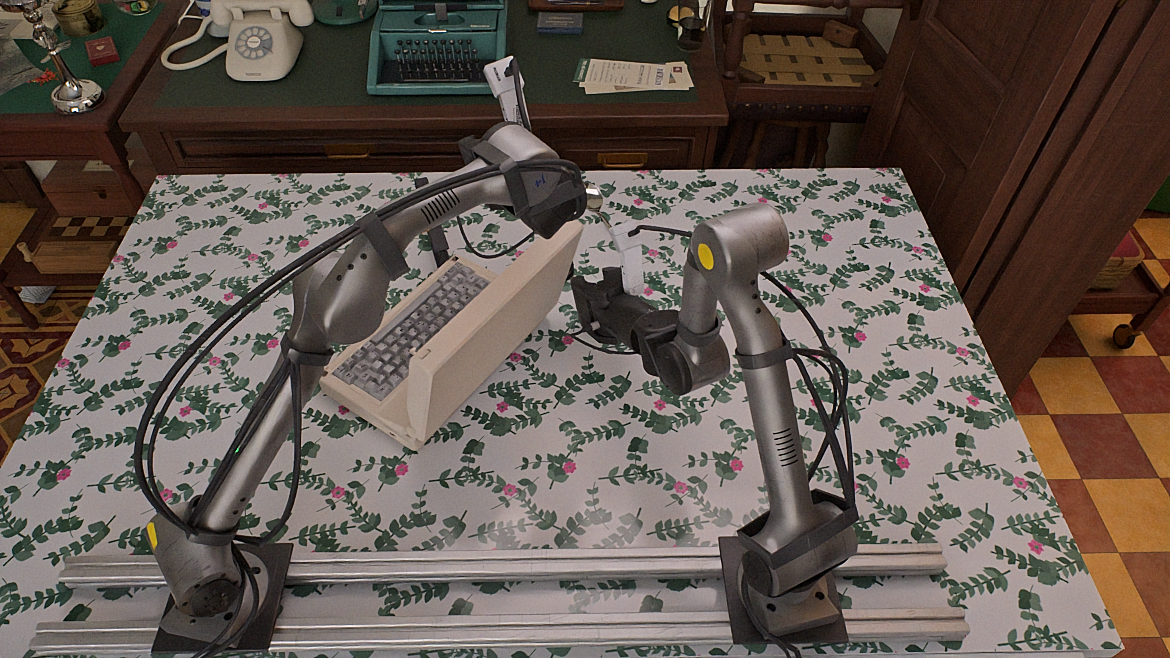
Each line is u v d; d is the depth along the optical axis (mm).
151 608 962
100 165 2241
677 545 1016
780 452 804
